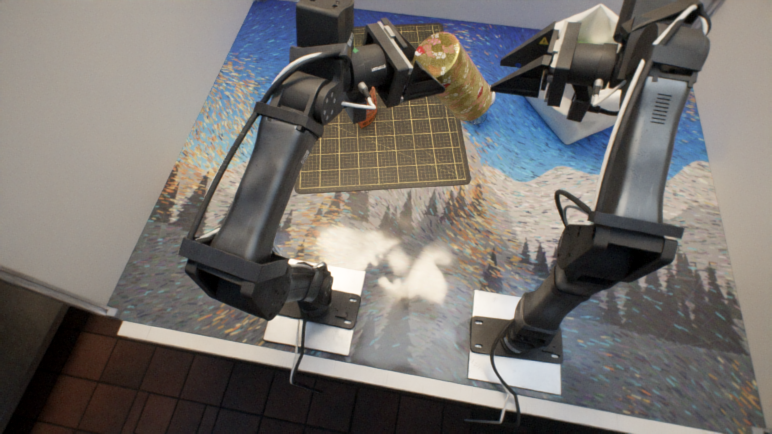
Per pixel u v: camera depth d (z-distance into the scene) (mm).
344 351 841
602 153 1068
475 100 695
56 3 676
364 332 867
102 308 864
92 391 1487
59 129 717
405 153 1069
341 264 936
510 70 1203
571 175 1039
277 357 848
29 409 1462
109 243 877
